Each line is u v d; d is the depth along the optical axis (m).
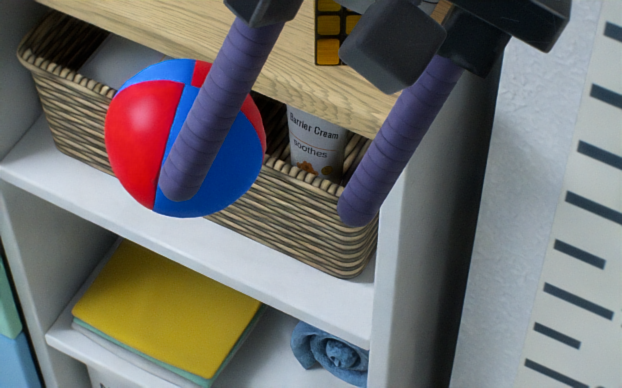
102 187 1.115
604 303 0.925
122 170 0.582
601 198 0.850
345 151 1.132
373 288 1.058
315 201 0.988
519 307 0.980
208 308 1.305
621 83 0.770
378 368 1.050
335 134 1.030
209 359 1.274
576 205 0.867
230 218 1.070
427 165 0.896
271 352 1.325
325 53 0.813
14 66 1.095
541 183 0.871
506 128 0.850
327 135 1.032
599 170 0.832
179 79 0.574
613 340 0.950
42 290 1.297
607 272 0.900
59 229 1.281
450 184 0.982
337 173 1.066
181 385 1.294
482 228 0.935
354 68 0.466
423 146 0.866
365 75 0.465
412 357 1.110
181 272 1.329
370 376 1.065
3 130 1.118
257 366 1.316
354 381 1.297
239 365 1.316
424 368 1.180
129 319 1.298
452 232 1.056
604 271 0.900
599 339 0.958
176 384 1.296
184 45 0.840
